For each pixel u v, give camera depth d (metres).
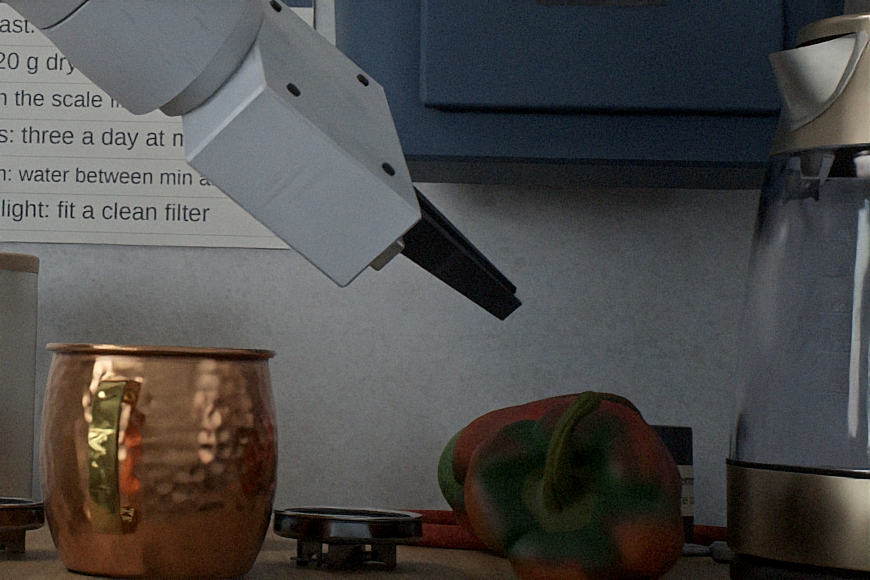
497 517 0.809
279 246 1.202
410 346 1.194
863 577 0.829
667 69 1.043
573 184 1.148
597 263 1.191
